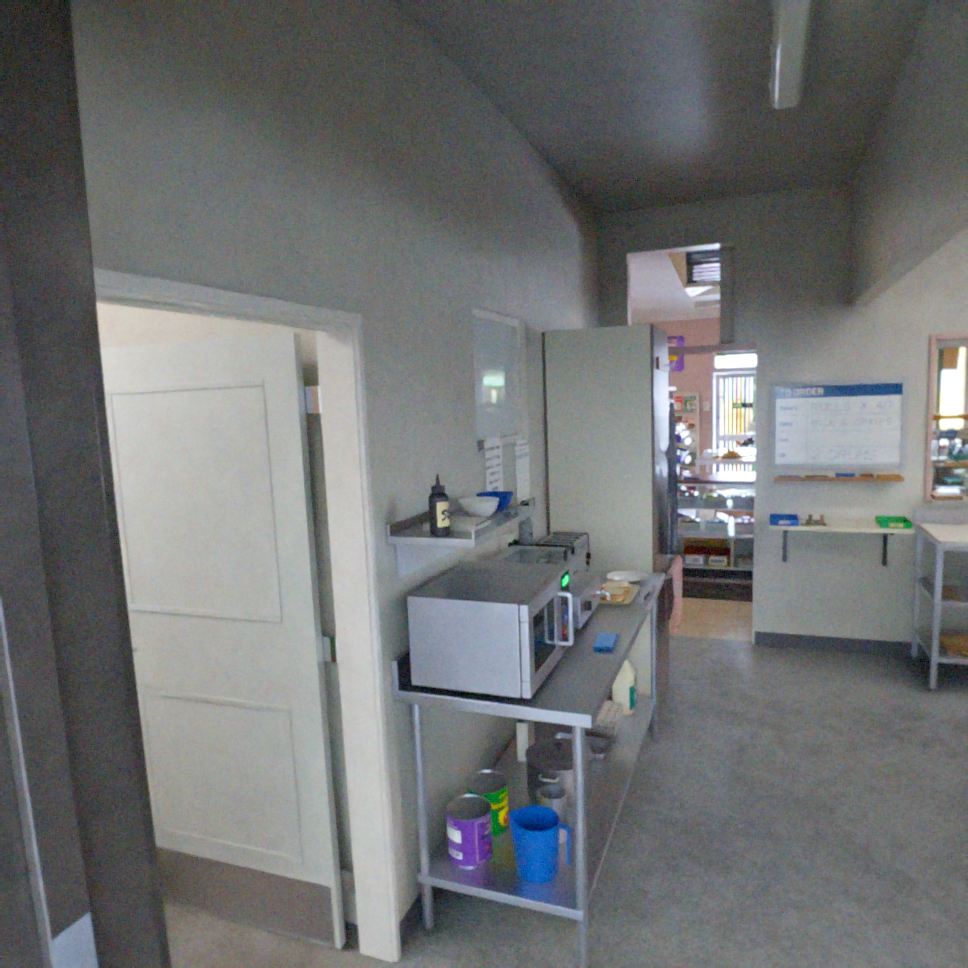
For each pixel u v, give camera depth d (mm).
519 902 2220
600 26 2435
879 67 2806
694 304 10164
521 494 3465
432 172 2502
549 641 2387
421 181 2422
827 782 3215
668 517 3783
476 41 2510
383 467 2200
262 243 1651
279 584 2208
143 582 2398
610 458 3716
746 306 4745
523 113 3178
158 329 2421
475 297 2893
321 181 1870
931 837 2776
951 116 2076
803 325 4633
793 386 4691
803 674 4451
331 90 1906
